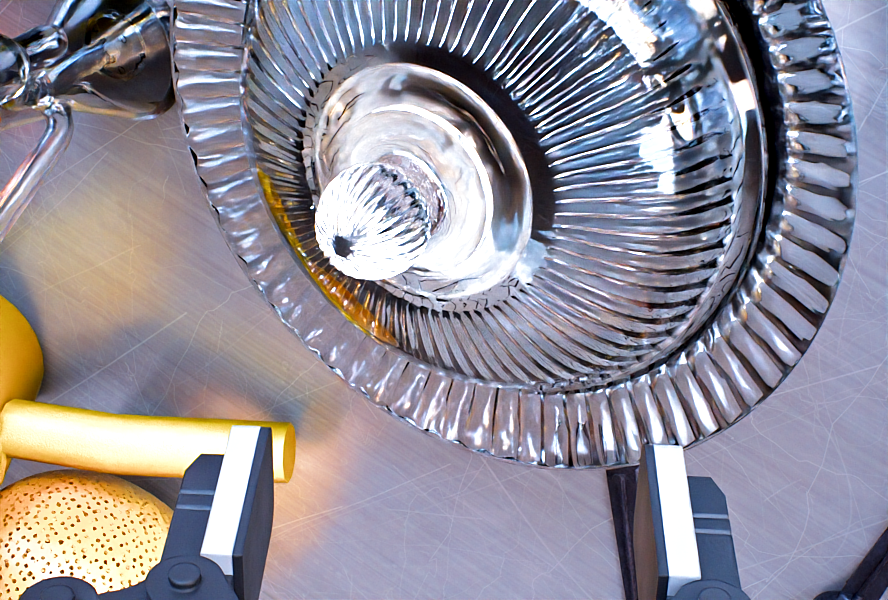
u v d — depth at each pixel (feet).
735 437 1.568
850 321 1.454
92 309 1.931
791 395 1.517
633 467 1.620
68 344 1.980
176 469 1.820
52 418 1.846
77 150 1.829
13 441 1.850
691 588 0.842
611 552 1.706
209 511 0.909
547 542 1.743
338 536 1.897
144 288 1.873
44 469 2.109
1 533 1.834
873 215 1.399
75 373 1.997
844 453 1.517
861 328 1.452
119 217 1.843
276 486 1.911
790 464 1.551
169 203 1.795
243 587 0.870
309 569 1.946
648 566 0.904
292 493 1.903
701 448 1.593
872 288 1.430
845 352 1.470
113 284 1.895
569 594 1.761
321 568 1.935
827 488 1.543
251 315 1.809
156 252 1.838
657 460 0.938
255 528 0.910
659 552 0.871
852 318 1.452
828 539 1.567
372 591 1.909
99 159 1.818
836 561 1.574
